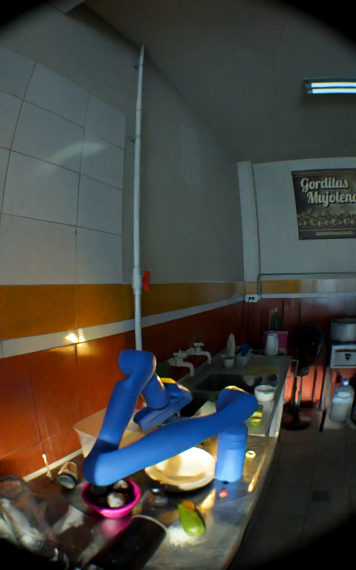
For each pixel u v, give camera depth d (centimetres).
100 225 103.8
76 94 87.0
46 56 70.5
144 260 131.8
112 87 107.1
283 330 295.2
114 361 109.2
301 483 144.1
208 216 210.4
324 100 159.0
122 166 115.4
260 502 133.6
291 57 119.4
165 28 106.3
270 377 160.4
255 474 70.2
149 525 42.0
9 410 64.1
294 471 161.9
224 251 243.4
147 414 77.4
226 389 74.6
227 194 261.8
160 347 141.3
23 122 68.4
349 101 149.5
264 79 150.0
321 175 269.4
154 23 101.7
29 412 70.4
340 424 217.0
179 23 101.8
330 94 148.7
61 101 81.0
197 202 191.8
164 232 149.2
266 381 160.2
